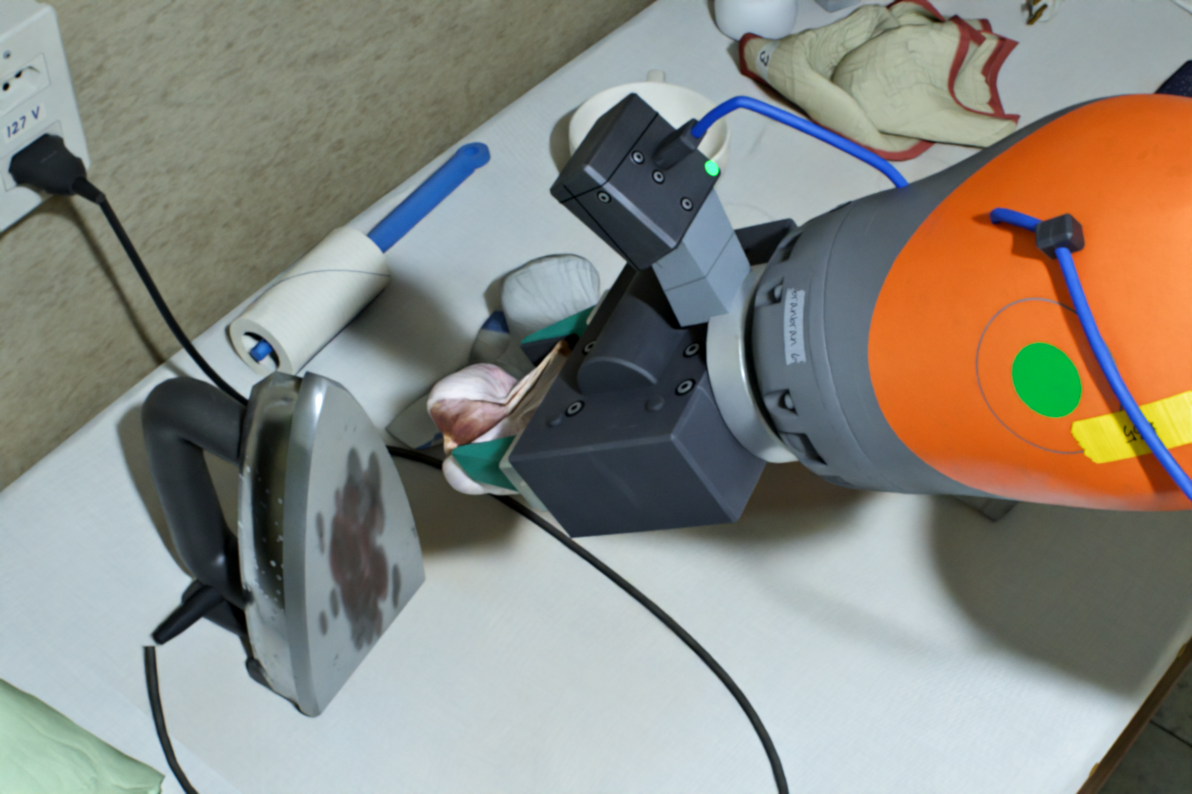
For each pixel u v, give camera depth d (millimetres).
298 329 1182
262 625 987
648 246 619
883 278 578
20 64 957
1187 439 517
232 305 1286
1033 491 572
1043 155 548
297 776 1018
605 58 1437
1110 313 514
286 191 1271
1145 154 519
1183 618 1098
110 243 1151
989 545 1128
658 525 671
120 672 1060
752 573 1113
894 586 1108
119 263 1167
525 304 1169
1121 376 518
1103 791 1981
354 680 1060
